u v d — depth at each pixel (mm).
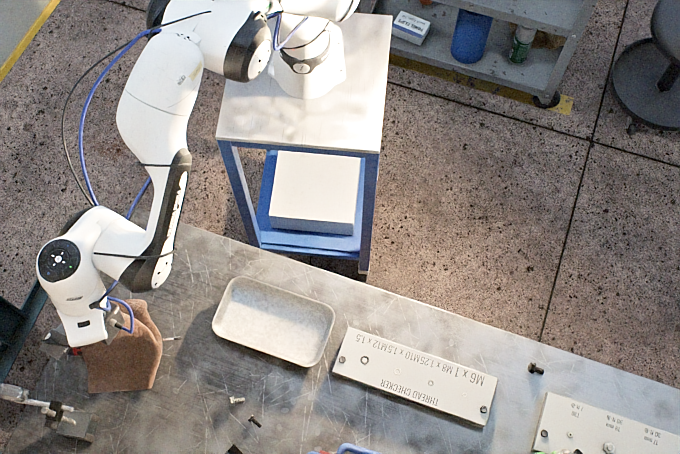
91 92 1274
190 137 2819
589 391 1543
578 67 2899
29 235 2682
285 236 2422
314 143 1748
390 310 1618
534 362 1569
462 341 1589
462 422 1525
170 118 1195
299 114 1778
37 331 2547
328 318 1599
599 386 1547
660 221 2649
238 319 1606
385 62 1828
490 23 2579
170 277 1658
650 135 2780
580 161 2745
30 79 2933
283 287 1643
